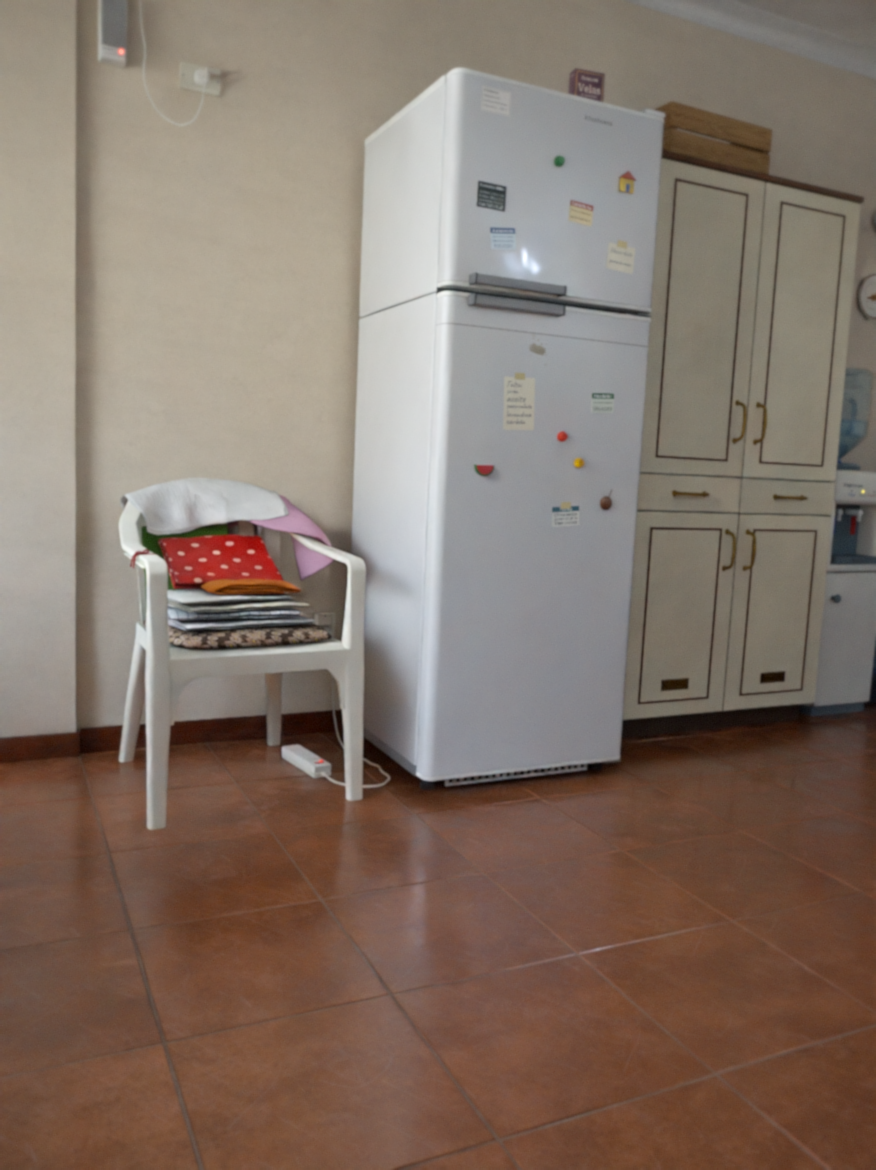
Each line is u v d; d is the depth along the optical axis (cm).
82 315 268.9
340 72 291.2
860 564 367.1
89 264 268.0
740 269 314.2
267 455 296.9
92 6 259.8
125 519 264.9
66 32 254.8
